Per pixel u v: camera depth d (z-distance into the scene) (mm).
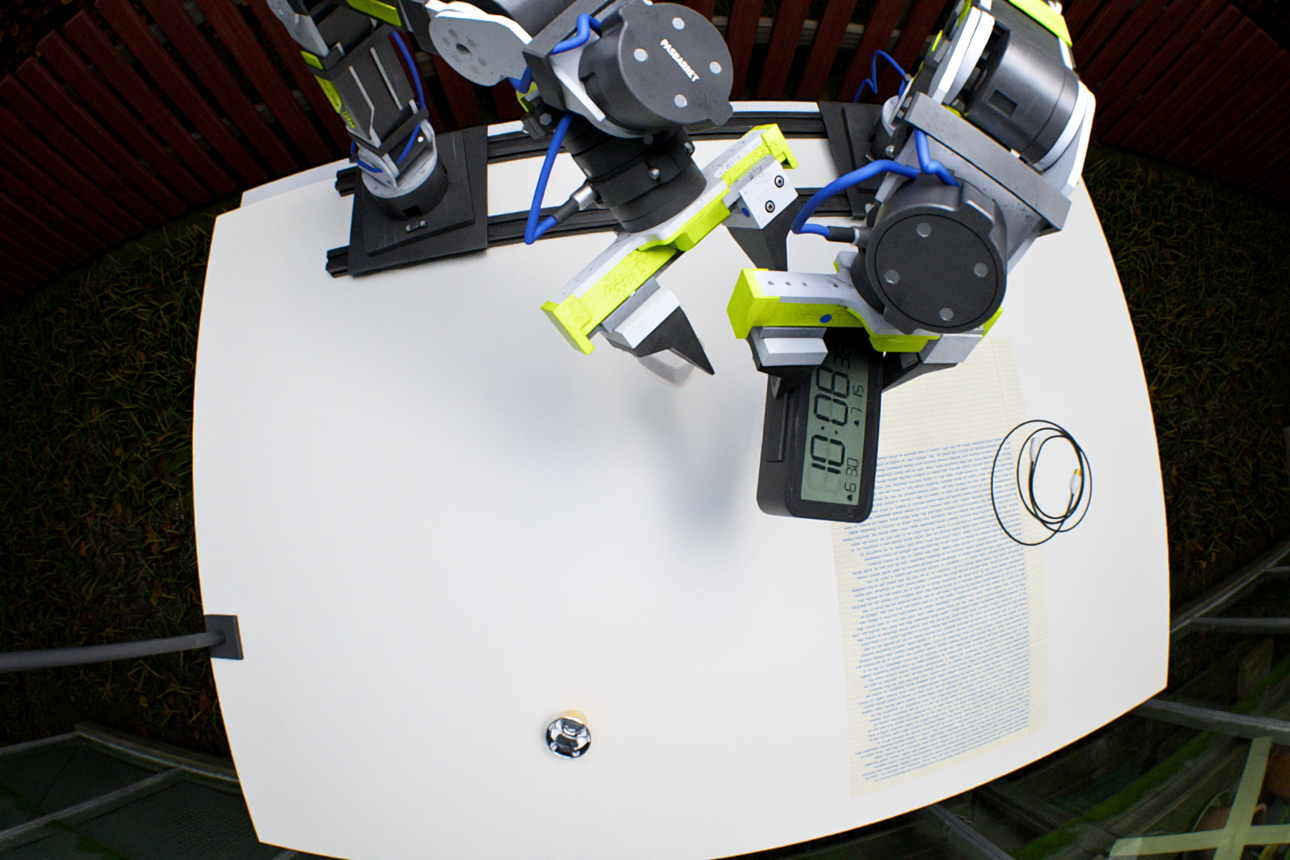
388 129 545
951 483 723
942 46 411
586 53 257
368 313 741
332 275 738
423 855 622
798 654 685
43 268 1341
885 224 230
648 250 354
